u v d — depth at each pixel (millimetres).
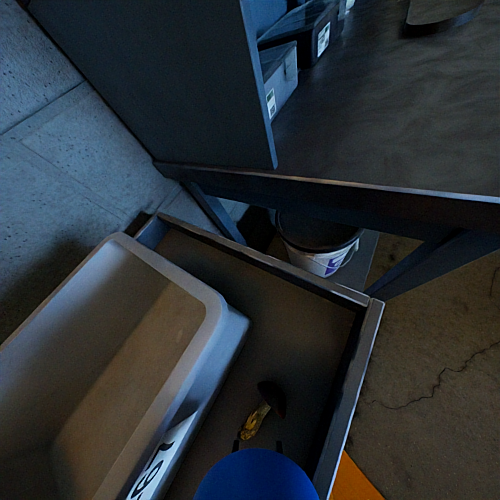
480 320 724
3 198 219
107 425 203
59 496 180
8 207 224
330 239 513
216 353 143
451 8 292
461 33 245
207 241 280
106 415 209
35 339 169
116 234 193
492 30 227
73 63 231
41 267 266
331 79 293
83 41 187
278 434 160
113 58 187
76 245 293
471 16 252
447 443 598
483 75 191
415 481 580
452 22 254
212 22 122
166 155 310
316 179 188
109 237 194
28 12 194
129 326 249
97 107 263
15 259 242
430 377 686
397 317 811
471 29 243
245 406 177
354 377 133
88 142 266
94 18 160
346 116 228
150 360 227
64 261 286
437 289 818
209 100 176
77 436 207
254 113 165
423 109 192
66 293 177
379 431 656
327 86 285
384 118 204
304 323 199
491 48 210
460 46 231
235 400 182
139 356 235
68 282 175
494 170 135
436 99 194
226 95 163
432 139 168
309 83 311
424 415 643
